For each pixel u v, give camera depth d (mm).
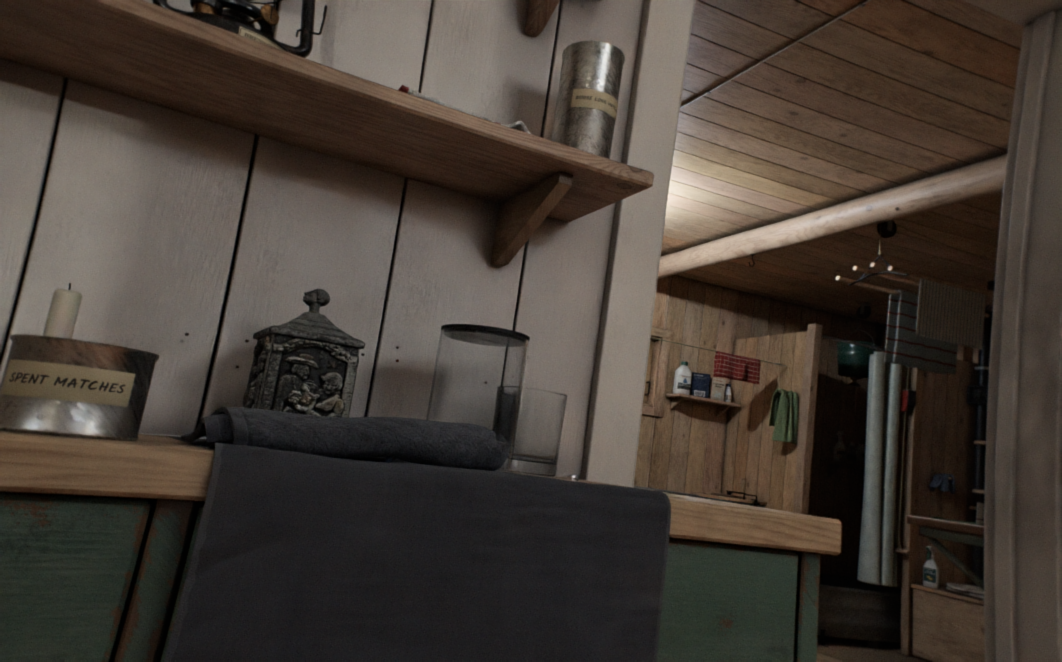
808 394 4808
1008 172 1711
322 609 479
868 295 5292
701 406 5331
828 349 5861
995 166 3044
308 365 804
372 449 562
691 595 613
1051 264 1597
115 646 468
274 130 921
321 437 544
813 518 658
